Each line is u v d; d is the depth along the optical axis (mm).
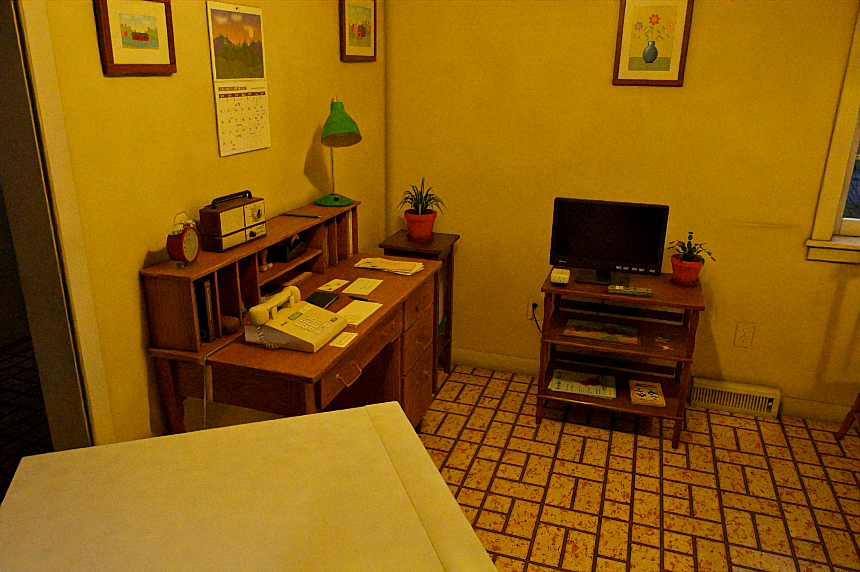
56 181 1412
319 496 980
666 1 2619
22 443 2676
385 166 3223
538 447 2698
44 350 1557
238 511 945
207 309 1762
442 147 3113
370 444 1116
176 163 1787
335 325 1845
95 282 1566
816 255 2727
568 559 2087
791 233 2744
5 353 3490
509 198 3084
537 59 2857
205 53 1849
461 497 2379
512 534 2195
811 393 2914
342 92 2687
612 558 2094
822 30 2497
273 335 1756
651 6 2642
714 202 2803
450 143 3094
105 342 1618
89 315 1540
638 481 2485
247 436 1134
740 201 2770
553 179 2992
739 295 2886
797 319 2839
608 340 2701
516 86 2920
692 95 2706
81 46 1450
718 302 2924
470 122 3034
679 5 2609
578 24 2762
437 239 3039
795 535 2209
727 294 2901
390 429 1164
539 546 2142
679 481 2489
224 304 1903
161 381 1801
